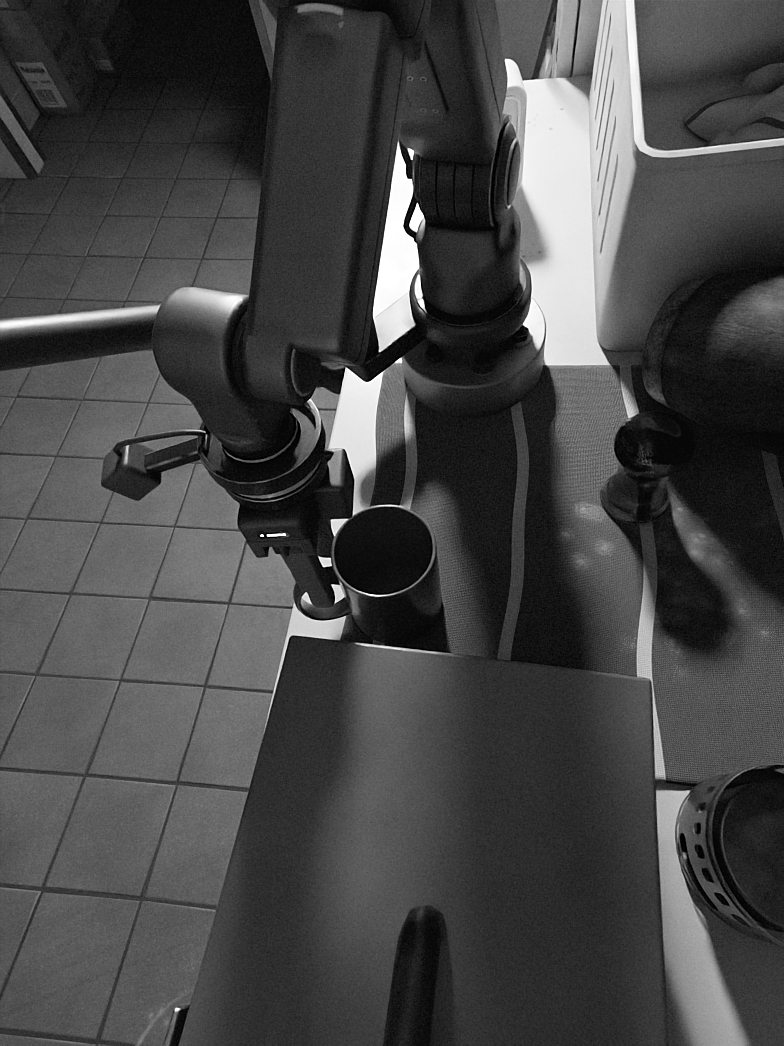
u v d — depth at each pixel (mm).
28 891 1356
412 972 269
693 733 497
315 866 334
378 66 264
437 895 322
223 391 297
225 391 297
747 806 412
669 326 556
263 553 401
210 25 2937
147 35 2949
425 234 549
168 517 1752
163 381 1995
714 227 556
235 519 1725
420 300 606
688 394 551
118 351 409
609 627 543
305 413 372
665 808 477
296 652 390
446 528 606
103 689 1540
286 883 333
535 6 1870
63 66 2599
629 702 354
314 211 274
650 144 820
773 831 405
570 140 855
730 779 410
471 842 331
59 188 2505
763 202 536
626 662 528
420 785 346
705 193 532
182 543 1707
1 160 2501
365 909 323
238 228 2300
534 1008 299
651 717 350
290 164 275
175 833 1371
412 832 336
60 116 2727
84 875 1356
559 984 302
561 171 829
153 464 372
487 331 586
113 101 2743
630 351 680
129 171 2517
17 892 1358
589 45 896
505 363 631
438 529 606
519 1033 296
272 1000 312
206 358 287
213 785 1407
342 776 353
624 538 580
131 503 1788
